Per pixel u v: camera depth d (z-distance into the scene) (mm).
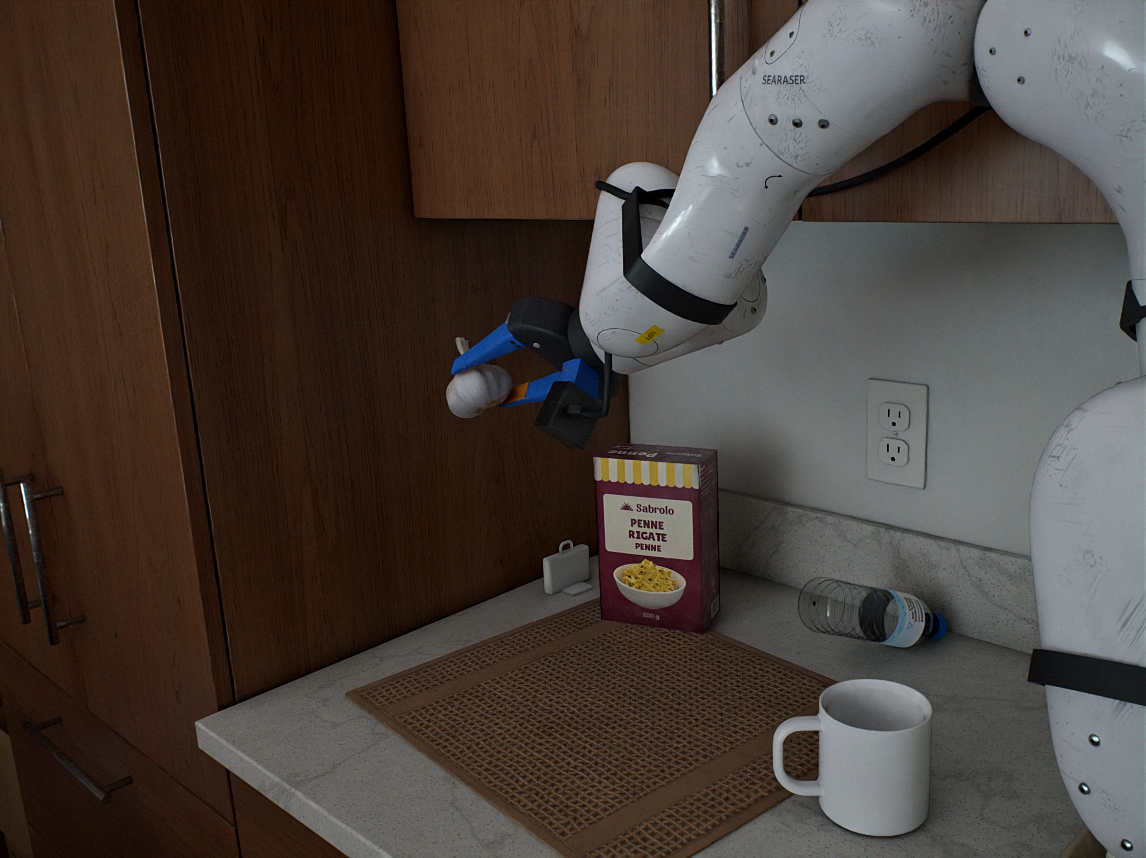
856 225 1161
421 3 1077
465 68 1052
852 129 594
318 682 1126
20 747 1646
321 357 1108
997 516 1118
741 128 628
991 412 1098
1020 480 1092
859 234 1161
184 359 1007
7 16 1086
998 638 1127
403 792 922
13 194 1178
